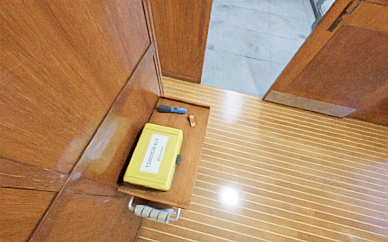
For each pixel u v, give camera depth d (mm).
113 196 532
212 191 1202
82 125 322
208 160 1320
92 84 323
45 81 230
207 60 1947
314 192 1260
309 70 1249
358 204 1242
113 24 342
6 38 178
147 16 472
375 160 1448
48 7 212
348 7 869
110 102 398
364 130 1608
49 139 258
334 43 1039
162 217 584
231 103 1642
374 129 1625
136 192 543
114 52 367
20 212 239
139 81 529
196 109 762
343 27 951
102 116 379
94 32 297
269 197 1214
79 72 285
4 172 203
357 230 1151
